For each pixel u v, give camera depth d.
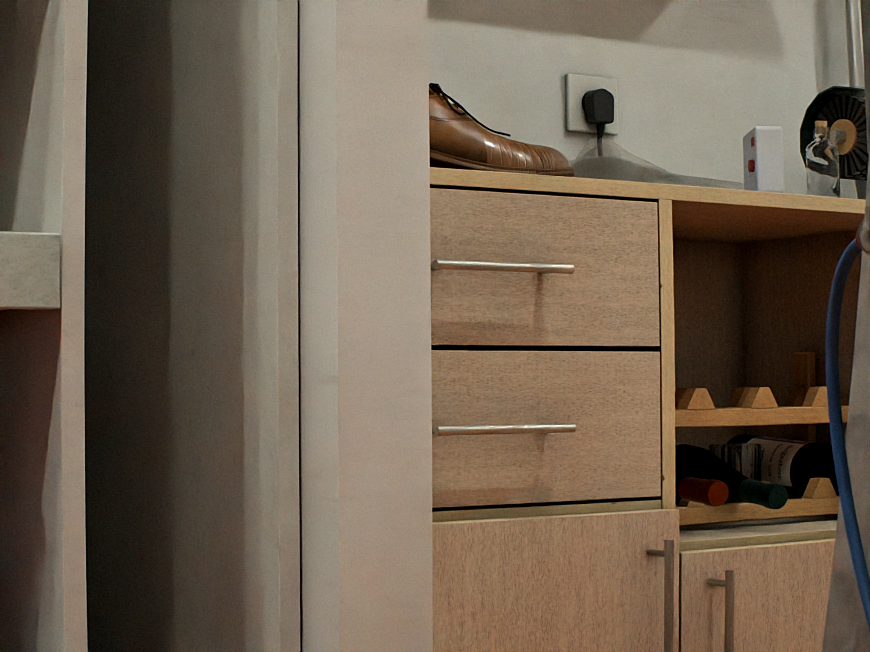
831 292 0.610
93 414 1.679
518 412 1.729
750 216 2.013
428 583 1.302
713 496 1.870
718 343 2.360
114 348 1.629
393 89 1.306
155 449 1.534
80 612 1.231
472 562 1.673
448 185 1.704
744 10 2.427
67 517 1.230
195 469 1.453
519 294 1.736
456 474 1.691
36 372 1.284
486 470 1.708
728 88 2.404
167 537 1.507
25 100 1.324
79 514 1.234
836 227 2.149
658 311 1.820
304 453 1.318
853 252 0.589
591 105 2.251
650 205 1.822
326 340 1.289
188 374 1.469
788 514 2.031
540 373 1.744
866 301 0.628
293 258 1.326
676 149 2.352
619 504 1.788
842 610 0.645
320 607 1.291
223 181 1.412
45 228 1.271
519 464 1.727
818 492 2.056
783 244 2.310
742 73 2.418
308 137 1.322
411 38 1.316
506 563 1.691
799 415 2.046
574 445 1.761
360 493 1.277
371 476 1.282
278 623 1.308
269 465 1.326
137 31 1.595
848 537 0.613
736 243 2.384
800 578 1.878
